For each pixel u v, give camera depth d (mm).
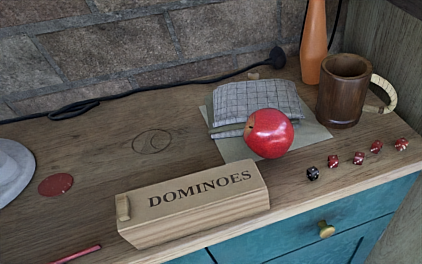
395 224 674
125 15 433
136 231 293
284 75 536
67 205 364
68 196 372
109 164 406
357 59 401
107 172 397
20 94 461
